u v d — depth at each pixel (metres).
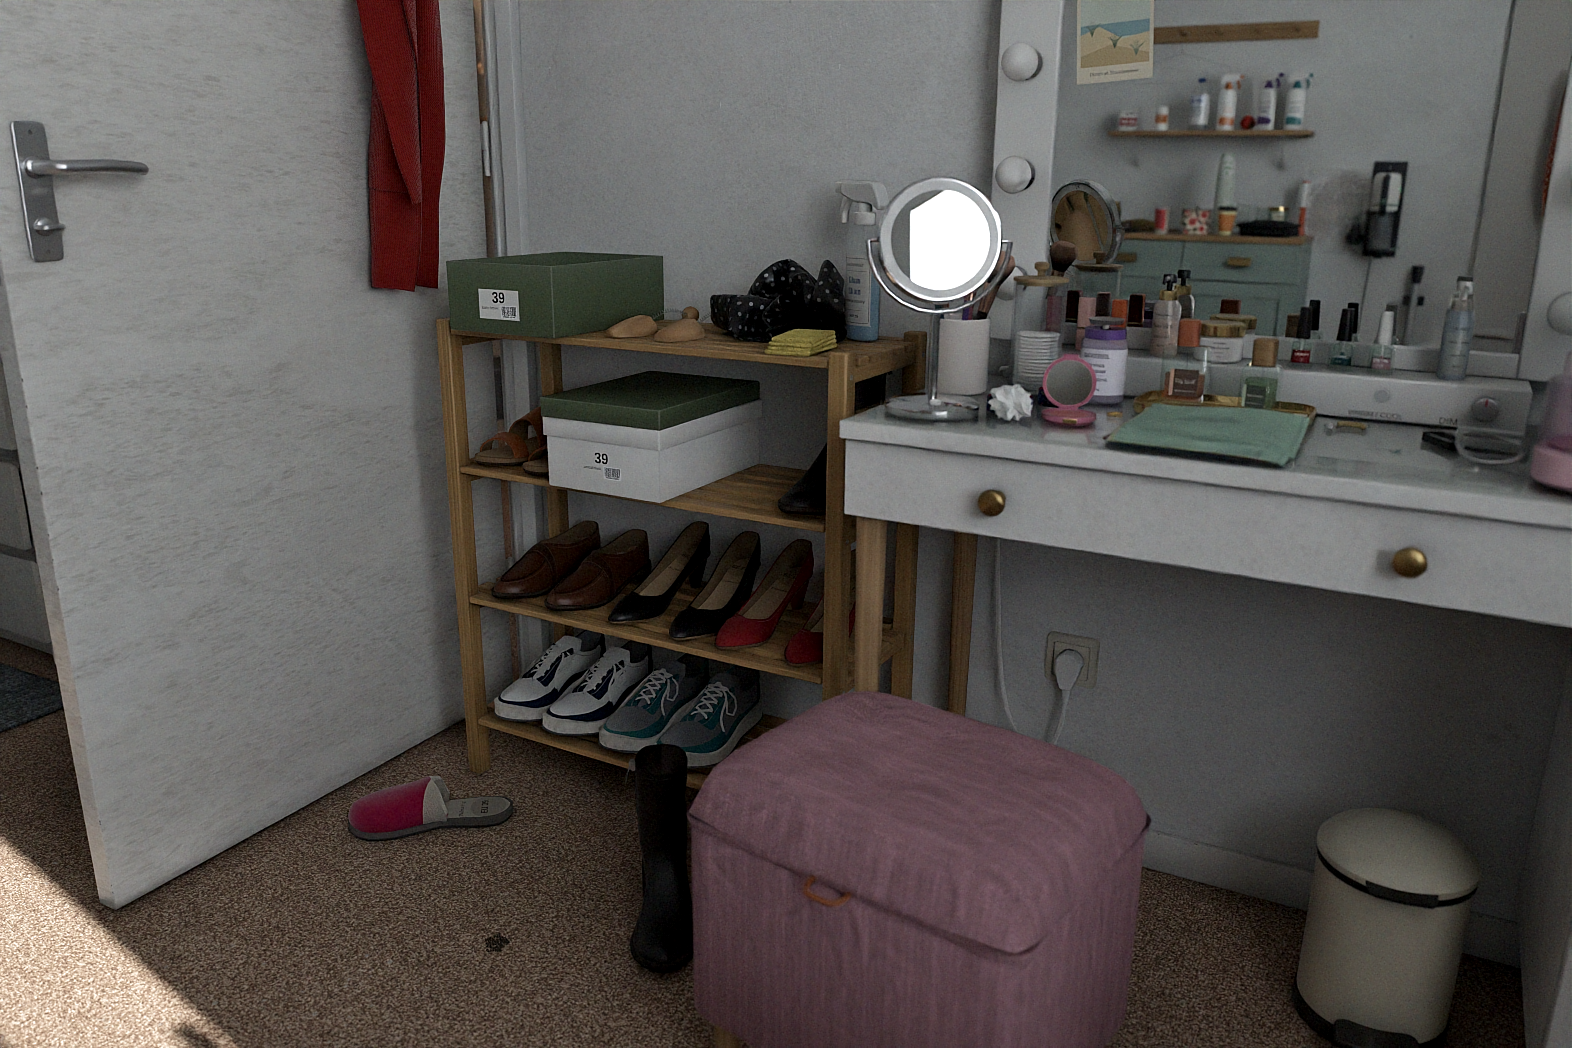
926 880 1.074
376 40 1.778
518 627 2.392
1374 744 1.641
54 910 1.710
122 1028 1.474
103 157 1.530
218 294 1.709
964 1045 1.078
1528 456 1.194
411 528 2.119
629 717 1.972
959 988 1.067
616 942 1.657
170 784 1.751
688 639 1.832
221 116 1.672
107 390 1.581
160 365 1.644
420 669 2.190
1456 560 1.139
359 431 1.981
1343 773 1.672
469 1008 1.521
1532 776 1.551
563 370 2.186
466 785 2.081
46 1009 1.505
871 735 1.276
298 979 1.571
